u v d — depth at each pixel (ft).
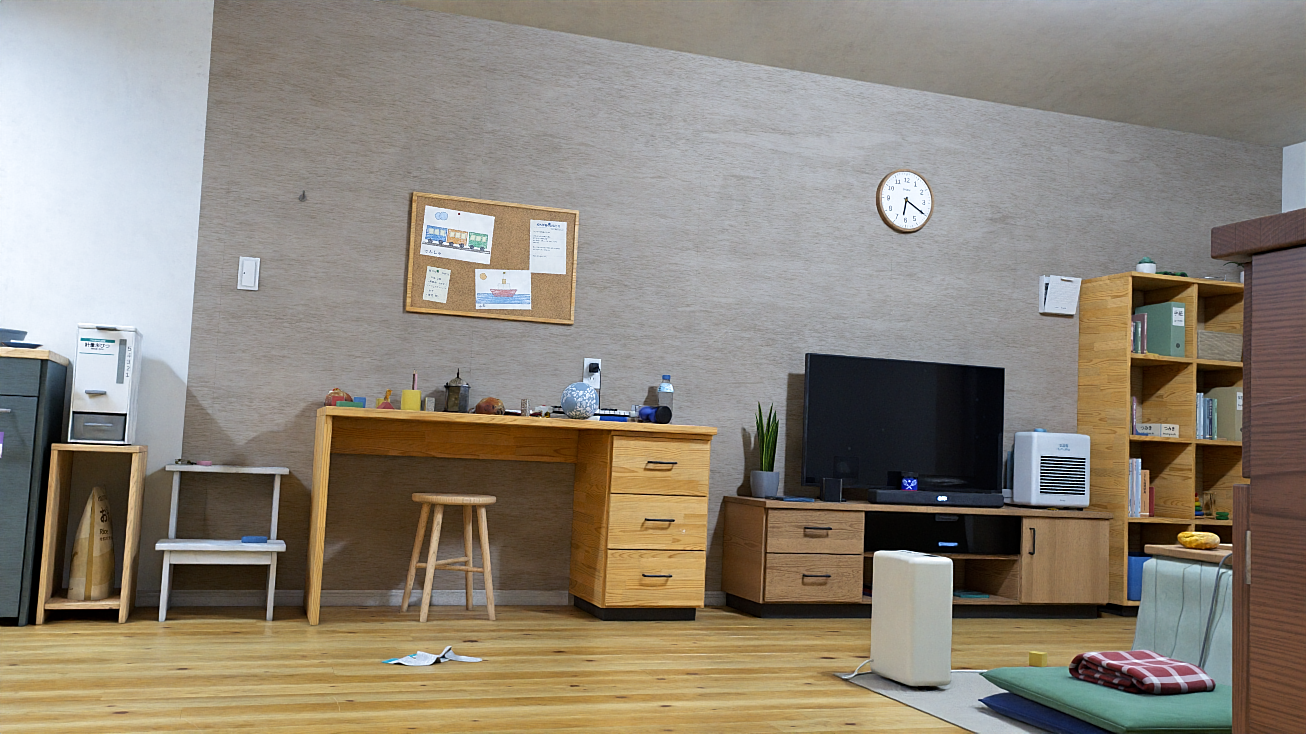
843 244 16.891
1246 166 19.399
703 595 14.363
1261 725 2.630
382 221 14.763
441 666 10.740
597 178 15.724
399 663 10.801
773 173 16.585
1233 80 16.461
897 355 17.085
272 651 11.138
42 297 13.476
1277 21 14.304
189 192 14.045
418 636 12.329
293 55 14.519
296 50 14.534
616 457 14.027
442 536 14.800
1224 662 10.472
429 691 9.649
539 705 9.309
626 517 14.028
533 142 15.460
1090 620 16.313
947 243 17.462
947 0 14.038
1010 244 17.824
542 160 15.487
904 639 10.560
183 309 13.953
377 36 14.867
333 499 14.392
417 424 14.670
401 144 14.893
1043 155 18.105
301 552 14.239
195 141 14.098
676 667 11.213
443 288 14.921
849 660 12.069
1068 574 16.240
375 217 14.738
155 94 13.982
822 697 10.137
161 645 11.220
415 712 8.886
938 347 17.318
